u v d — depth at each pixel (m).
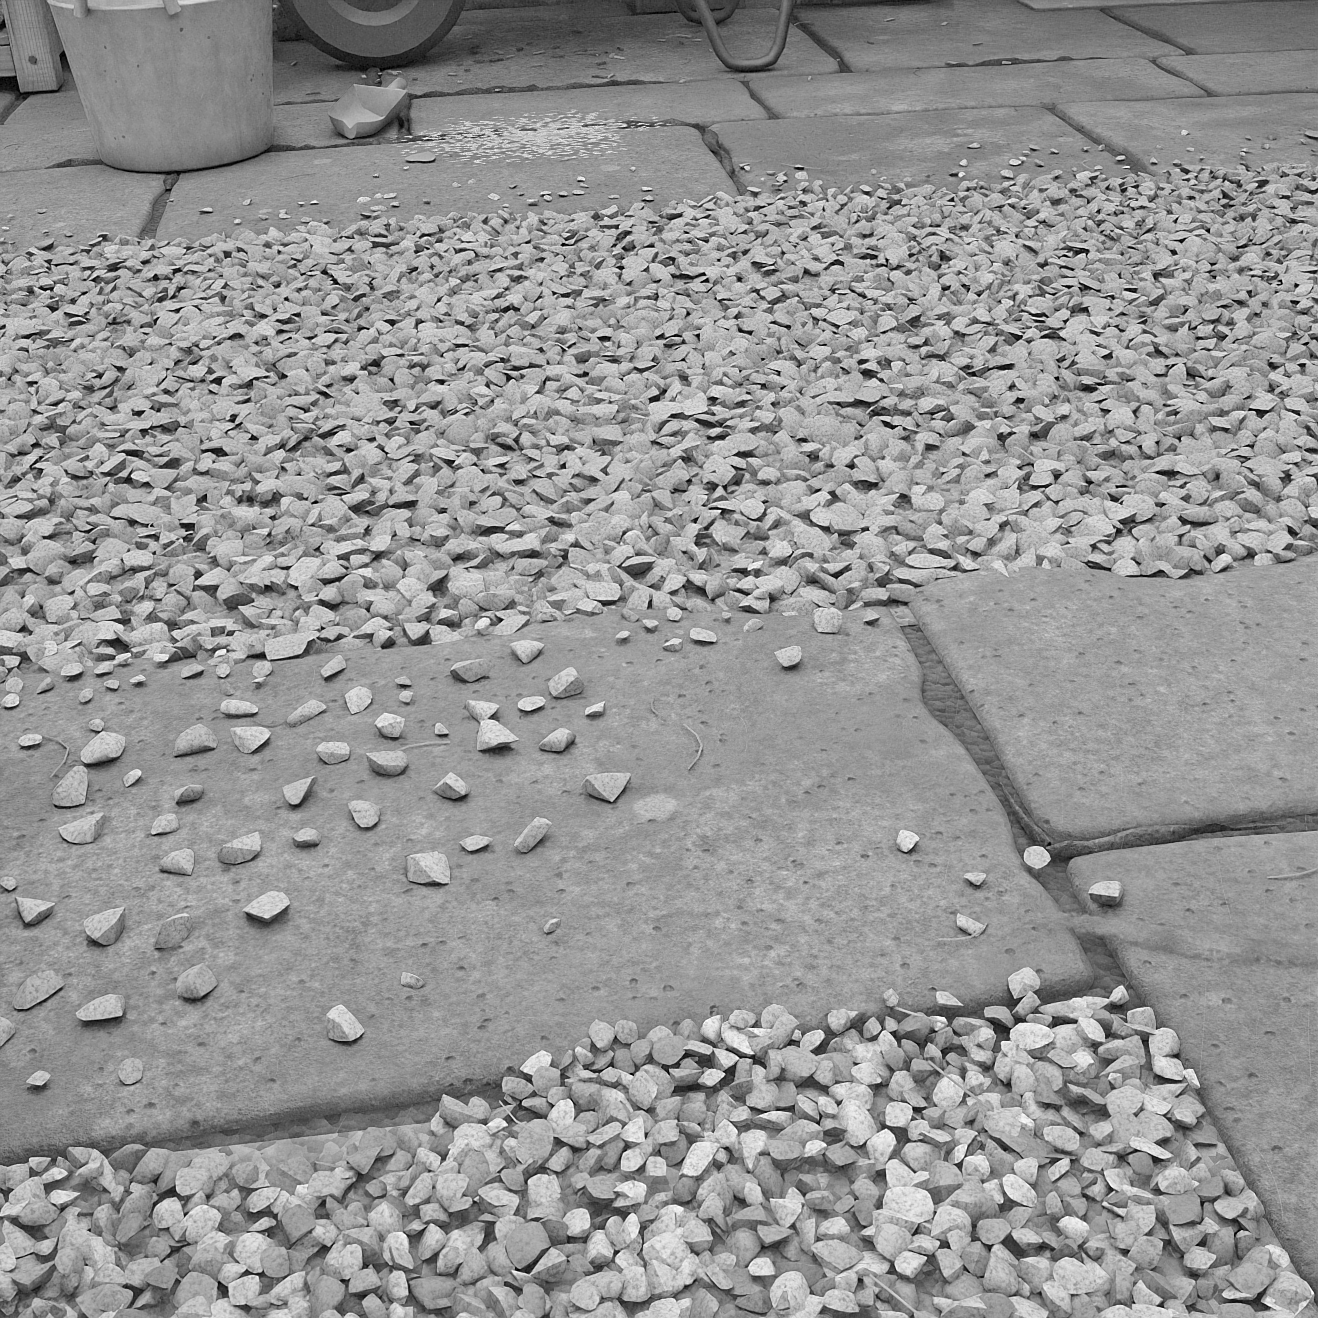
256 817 1.059
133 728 1.151
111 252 2.127
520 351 1.770
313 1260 0.773
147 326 1.881
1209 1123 0.830
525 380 1.708
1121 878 0.981
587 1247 0.769
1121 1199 0.781
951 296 1.883
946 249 2.060
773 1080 0.851
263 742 1.130
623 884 0.990
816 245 2.059
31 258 2.095
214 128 2.425
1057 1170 0.800
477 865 1.009
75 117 2.804
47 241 2.150
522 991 0.912
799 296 1.914
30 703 1.182
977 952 0.929
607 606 1.300
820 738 1.119
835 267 1.987
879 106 2.685
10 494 1.495
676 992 0.908
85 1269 0.766
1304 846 1.001
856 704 1.155
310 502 1.474
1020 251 2.029
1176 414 1.599
